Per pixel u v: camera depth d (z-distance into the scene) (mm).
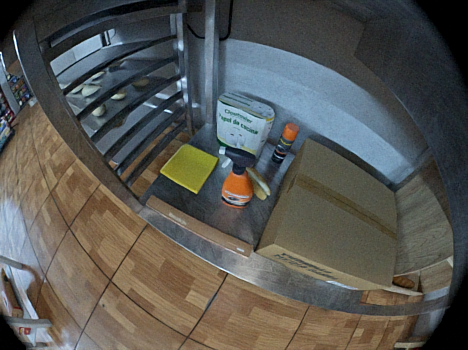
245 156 361
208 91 644
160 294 545
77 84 258
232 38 491
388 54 94
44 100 120
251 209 578
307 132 678
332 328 432
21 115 1630
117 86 405
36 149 943
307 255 310
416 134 304
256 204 589
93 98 381
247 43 486
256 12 360
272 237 364
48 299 334
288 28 366
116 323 419
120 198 419
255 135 567
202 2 379
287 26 361
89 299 450
